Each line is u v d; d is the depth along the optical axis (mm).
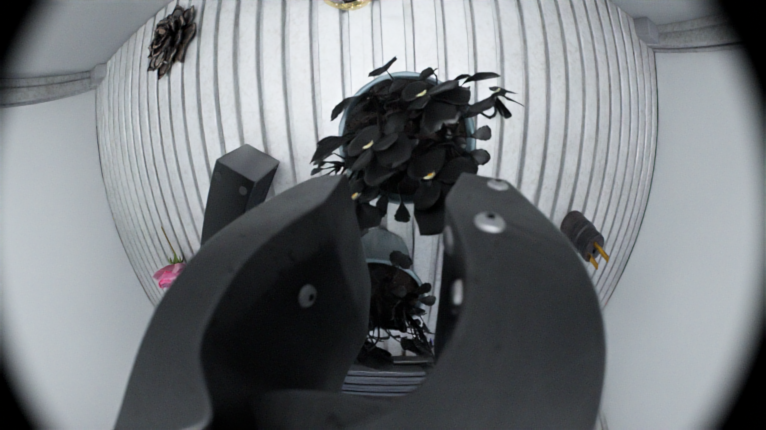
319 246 64
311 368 66
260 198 277
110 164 284
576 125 233
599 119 223
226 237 50
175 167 287
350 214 89
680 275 138
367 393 453
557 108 228
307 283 62
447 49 215
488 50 210
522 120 252
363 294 103
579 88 209
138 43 179
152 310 465
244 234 51
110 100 219
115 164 285
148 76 221
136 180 299
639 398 131
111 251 334
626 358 235
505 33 197
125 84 212
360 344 100
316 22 216
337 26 209
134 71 205
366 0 187
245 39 212
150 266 398
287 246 54
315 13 210
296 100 248
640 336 215
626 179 251
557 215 290
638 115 200
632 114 201
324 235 65
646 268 252
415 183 182
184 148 274
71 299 152
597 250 236
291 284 57
